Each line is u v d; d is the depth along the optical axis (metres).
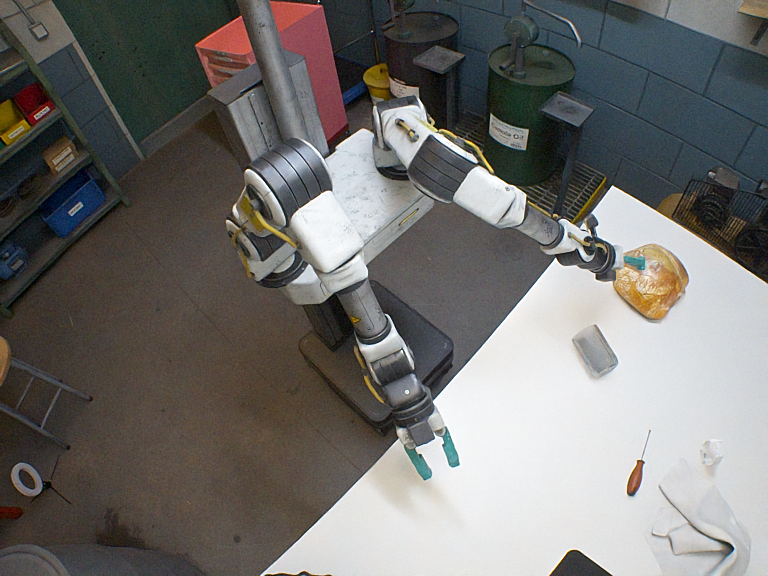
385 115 0.811
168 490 1.583
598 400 0.880
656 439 0.813
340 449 1.635
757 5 1.006
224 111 0.786
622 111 1.814
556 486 0.796
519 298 1.909
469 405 0.911
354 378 1.527
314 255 0.525
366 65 2.787
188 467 1.635
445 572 0.732
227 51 1.779
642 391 0.875
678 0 1.272
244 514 1.519
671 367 0.893
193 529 1.491
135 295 2.149
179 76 2.864
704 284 0.994
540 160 1.969
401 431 0.672
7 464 1.668
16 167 2.078
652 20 1.400
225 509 1.533
